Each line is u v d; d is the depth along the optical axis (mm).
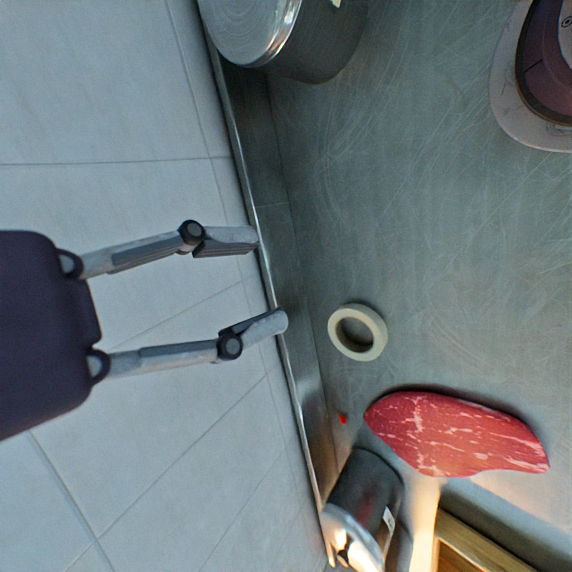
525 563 484
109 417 315
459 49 298
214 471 439
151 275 342
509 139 298
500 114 263
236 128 401
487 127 305
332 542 571
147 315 341
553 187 292
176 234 118
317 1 263
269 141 457
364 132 383
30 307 72
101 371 84
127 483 336
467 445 450
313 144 437
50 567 288
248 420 494
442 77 313
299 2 247
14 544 266
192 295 390
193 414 402
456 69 304
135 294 329
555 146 251
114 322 313
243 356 475
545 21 171
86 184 286
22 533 269
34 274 74
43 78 260
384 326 475
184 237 121
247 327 127
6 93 243
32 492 271
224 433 451
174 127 355
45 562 285
